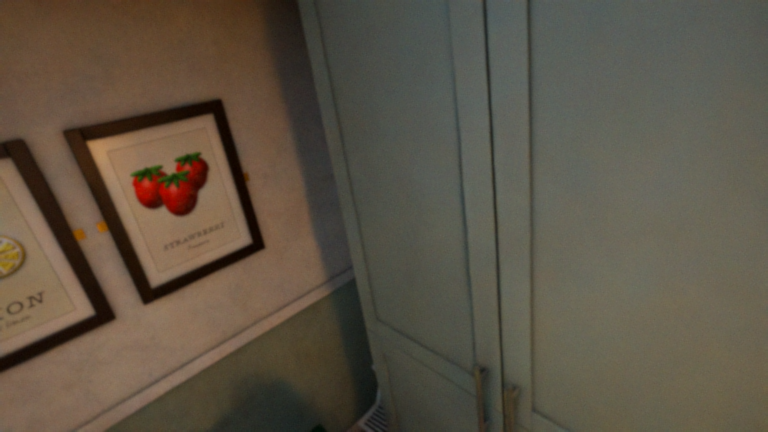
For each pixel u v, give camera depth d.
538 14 0.478
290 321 1.576
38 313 1.018
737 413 0.477
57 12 0.946
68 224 1.027
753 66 0.359
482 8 0.523
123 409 1.197
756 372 0.446
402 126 0.737
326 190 1.580
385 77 0.723
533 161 0.556
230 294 1.380
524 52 0.502
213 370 1.387
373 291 1.059
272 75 1.338
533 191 0.574
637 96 0.431
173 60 1.127
